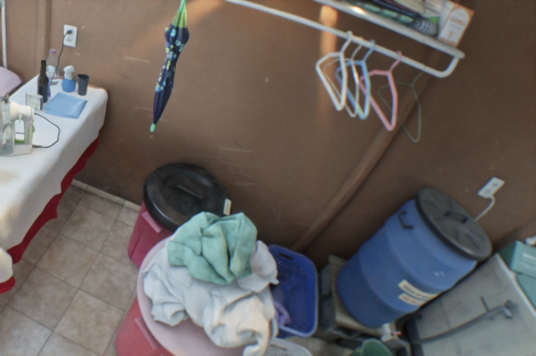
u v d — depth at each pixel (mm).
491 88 551
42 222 1478
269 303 777
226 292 789
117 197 2149
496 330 486
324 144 1175
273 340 1050
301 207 1382
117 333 1375
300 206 1384
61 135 1397
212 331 739
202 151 1615
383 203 1055
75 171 1763
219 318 743
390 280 823
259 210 1557
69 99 1629
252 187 1524
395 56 636
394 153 946
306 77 1112
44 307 1565
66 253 1857
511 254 548
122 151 1937
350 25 894
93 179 2202
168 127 1671
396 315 797
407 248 771
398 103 862
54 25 1754
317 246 1402
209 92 1438
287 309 1343
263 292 806
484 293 606
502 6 439
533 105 441
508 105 515
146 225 1457
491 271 610
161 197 1449
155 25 1434
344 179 1166
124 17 1503
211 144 1563
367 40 869
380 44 837
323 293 1268
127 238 1933
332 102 1077
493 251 663
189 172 1595
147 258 1079
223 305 766
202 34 1323
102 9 1546
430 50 687
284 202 1437
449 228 634
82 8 1605
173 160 1754
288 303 1368
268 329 762
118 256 1824
